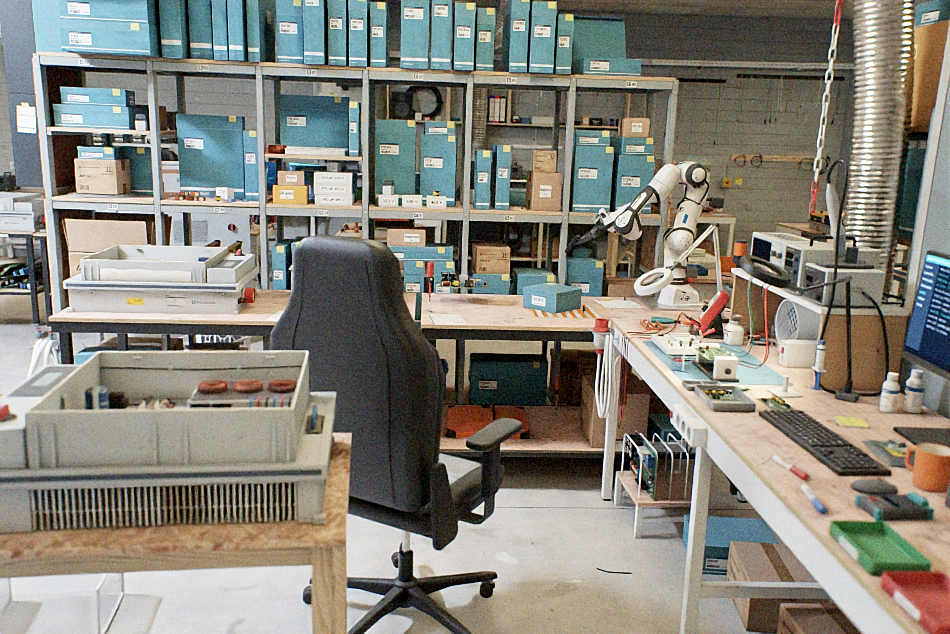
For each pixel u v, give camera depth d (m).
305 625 2.815
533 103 9.803
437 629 2.814
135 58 4.085
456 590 3.052
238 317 3.692
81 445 1.720
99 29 3.900
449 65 4.146
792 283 2.902
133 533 1.748
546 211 4.368
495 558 3.287
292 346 2.434
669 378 2.803
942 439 2.279
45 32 4.041
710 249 9.797
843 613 2.640
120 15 3.922
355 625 2.648
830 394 2.690
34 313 6.288
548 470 4.154
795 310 3.064
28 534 1.735
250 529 1.777
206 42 4.109
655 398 4.213
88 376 2.055
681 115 9.922
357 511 2.587
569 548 3.386
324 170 4.465
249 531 1.768
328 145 4.450
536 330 3.716
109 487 1.762
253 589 3.021
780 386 2.757
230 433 1.752
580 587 3.101
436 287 4.418
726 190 10.146
